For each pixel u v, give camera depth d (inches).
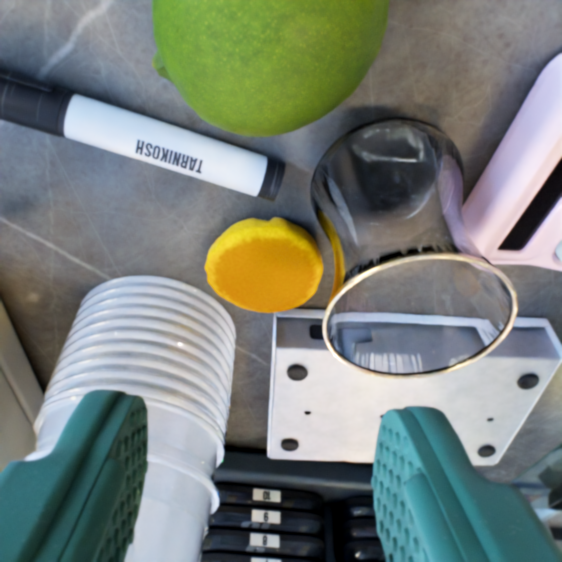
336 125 7.74
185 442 8.47
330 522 16.09
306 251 8.81
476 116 7.58
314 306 10.83
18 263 10.05
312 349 10.08
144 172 8.43
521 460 16.23
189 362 9.21
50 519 2.38
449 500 2.77
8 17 6.64
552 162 7.09
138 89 7.38
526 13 6.48
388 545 3.62
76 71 7.19
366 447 12.37
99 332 9.24
